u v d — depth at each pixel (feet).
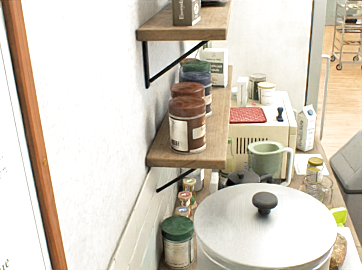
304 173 6.499
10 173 1.285
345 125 15.479
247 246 2.289
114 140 2.495
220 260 2.321
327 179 6.316
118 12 2.513
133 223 2.872
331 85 19.822
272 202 2.448
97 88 2.175
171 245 3.714
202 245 2.454
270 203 2.441
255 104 6.717
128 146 2.817
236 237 2.352
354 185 7.646
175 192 4.788
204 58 4.751
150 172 3.405
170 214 4.460
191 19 2.923
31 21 1.462
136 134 3.031
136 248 2.967
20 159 1.345
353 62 21.756
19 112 1.333
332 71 21.950
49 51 1.611
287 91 7.473
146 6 3.256
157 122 3.805
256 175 5.007
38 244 1.477
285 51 7.203
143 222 3.200
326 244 2.307
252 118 6.165
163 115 4.099
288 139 6.085
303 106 7.542
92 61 2.090
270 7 6.954
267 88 6.544
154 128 3.675
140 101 3.132
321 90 19.202
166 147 3.449
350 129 15.136
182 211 4.081
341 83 20.055
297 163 6.801
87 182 2.057
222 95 4.578
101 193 2.274
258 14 7.025
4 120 1.246
